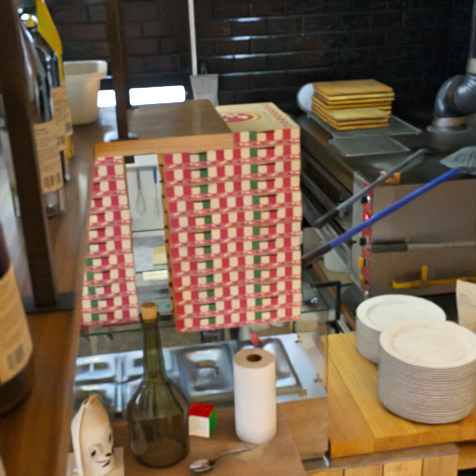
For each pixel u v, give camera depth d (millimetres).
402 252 2926
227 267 1798
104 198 1774
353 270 3163
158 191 4507
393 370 2172
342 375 2452
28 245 695
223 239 1765
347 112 3689
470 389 2151
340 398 2324
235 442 1856
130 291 1874
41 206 683
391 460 2116
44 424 539
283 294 1846
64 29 4075
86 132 1491
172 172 1685
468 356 2141
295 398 2040
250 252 1793
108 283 1858
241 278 1813
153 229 4598
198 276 1874
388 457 2125
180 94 4216
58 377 600
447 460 2150
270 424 1839
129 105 1727
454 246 2866
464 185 2858
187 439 1780
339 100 3752
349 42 4153
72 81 1496
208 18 3984
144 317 1674
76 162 1263
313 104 4053
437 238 2927
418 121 3876
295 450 1816
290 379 2098
